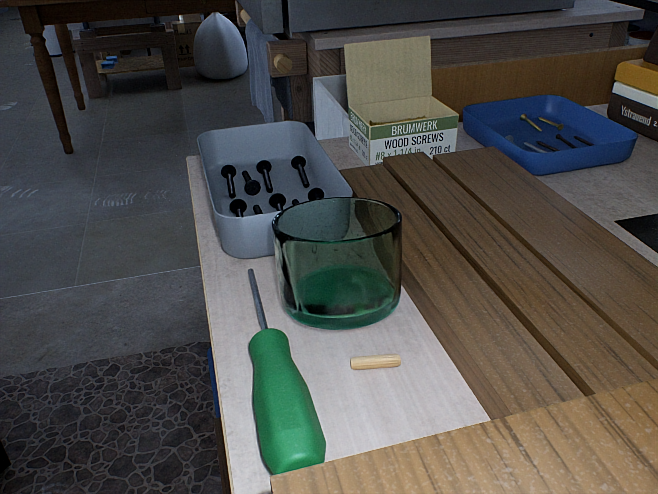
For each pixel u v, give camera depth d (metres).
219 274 0.449
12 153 3.058
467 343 0.343
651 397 0.254
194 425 1.492
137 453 1.424
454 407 0.331
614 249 0.422
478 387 0.331
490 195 0.498
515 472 0.224
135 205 2.523
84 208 2.514
